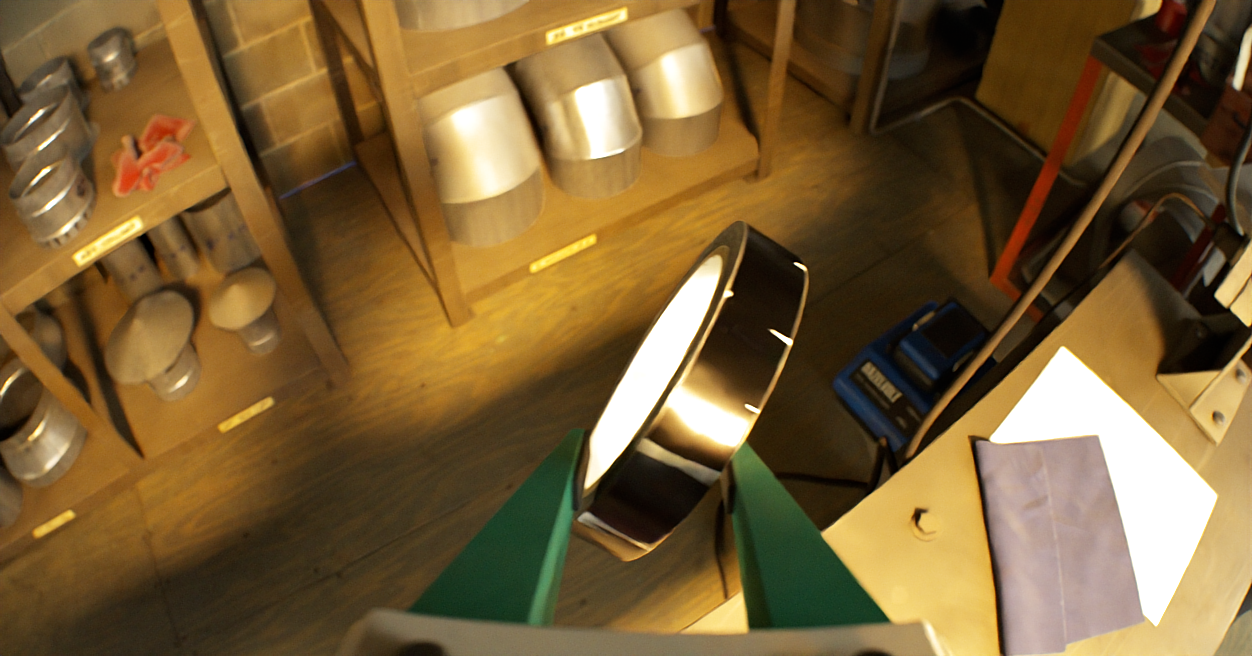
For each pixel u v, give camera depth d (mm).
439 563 1352
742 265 184
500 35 1258
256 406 1480
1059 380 575
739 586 1322
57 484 1298
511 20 1295
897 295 1770
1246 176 780
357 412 1569
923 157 2124
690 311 257
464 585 121
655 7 1385
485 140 1581
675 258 1850
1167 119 2412
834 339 1686
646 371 265
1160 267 1812
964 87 2405
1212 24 1188
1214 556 448
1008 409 559
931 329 814
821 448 1507
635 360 265
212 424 1427
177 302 1422
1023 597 446
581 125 1701
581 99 1673
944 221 1946
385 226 1941
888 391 827
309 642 1229
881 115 2259
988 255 1860
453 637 77
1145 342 600
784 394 1594
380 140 2031
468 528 1401
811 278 1806
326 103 1921
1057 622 435
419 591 1313
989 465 516
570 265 1838
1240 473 495
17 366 1271
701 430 170
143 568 1291
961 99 2323
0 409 1243
